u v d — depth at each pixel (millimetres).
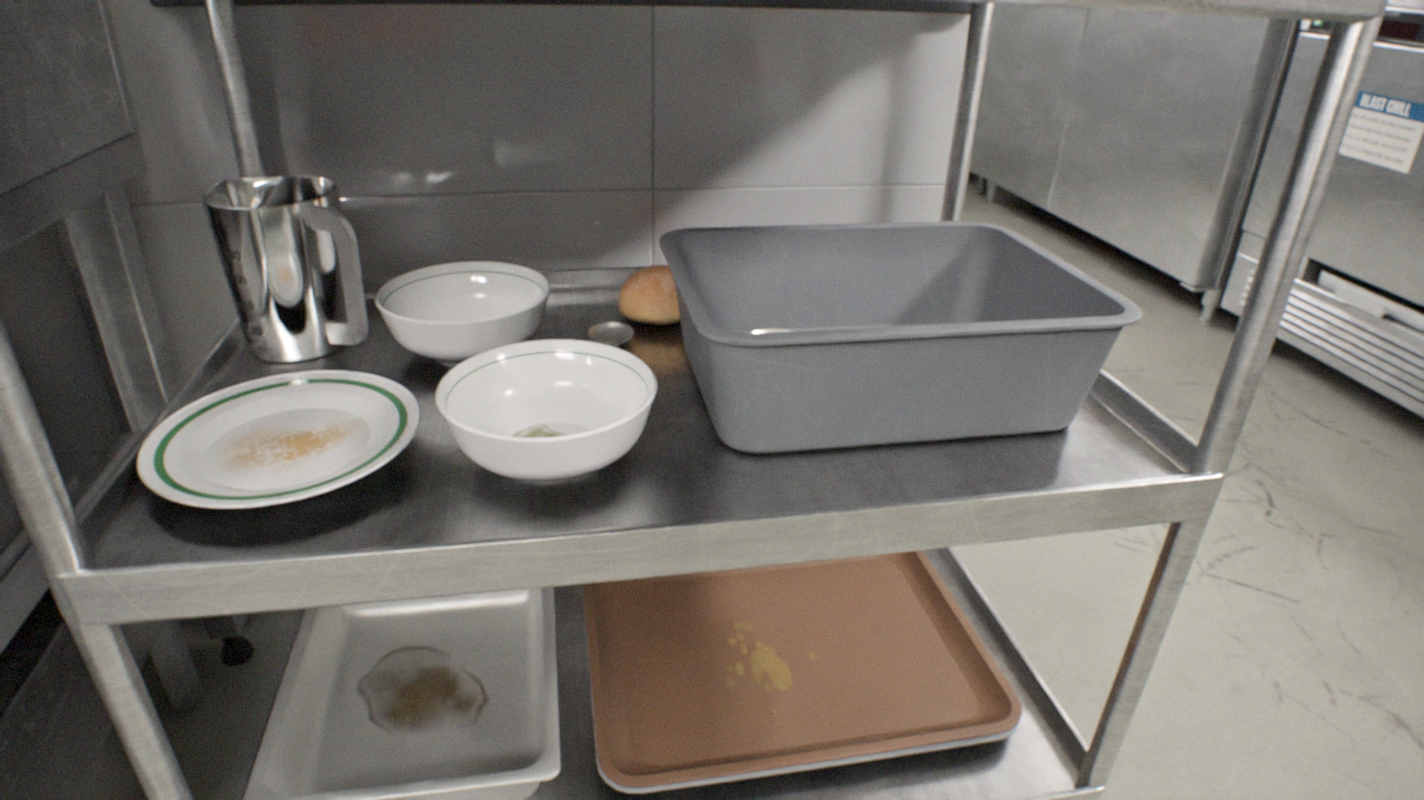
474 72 873
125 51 803
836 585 1024
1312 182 500
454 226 944
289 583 496
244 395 676
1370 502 1491
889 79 955
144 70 814
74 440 975
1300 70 1792
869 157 994
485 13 849
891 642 938
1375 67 1616
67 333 917
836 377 614
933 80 965
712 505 588
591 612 947
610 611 973
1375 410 1819
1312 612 1225
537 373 683
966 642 923
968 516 569
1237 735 1021
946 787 783
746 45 910
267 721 804
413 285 818
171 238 893
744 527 538
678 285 666
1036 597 1249
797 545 553
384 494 588
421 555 504
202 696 1036
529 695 868
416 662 905
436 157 906
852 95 956
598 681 855
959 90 926
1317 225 1781
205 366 717
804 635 946
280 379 700
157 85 822
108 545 526
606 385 677
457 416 619
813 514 544
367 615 961
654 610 979
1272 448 1659
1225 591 1267
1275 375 1969
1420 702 1067
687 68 911
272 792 687
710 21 892
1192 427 1730
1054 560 1329
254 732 991
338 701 853
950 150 958
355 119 873
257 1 787
